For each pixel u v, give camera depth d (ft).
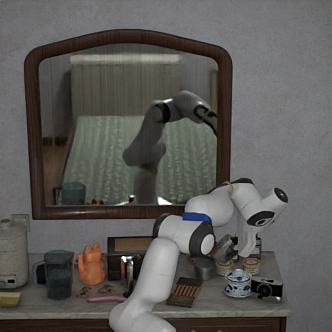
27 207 12.000
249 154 11.788
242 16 11.145
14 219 12.026
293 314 12.642
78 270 11.683
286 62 11.361
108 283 11.345
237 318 10.797
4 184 11.878
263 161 11.826
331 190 11.987
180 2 11.072
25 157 11.750
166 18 11.139
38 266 11.590
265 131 11.680
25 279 11.266
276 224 12.148
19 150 11.715
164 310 10.703
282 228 12.171
